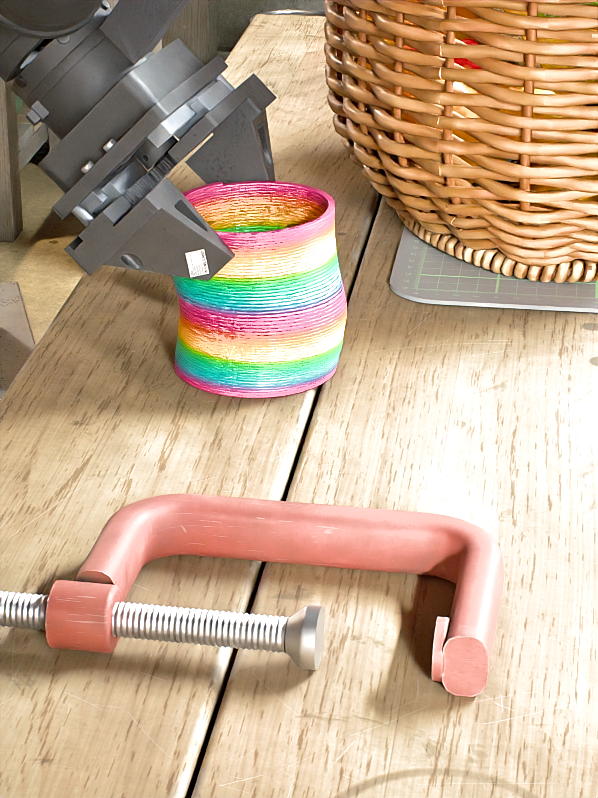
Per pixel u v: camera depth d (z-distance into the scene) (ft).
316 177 3.952
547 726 2.212
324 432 2.894
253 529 2.516
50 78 2.924
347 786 2.110
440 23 3.181
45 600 2.343
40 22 2.824
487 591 2.330
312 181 3.930
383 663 2.330
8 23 2.842
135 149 2.915
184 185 3.906
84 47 2.916
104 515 2.661
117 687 2.282
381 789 2.105
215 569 2.530
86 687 2.282
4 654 2.346
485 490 2.729
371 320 3.280
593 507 2.684
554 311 3.317
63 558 2.555
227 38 12.485
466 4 3.138
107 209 2.842
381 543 2.493
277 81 4.583
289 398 3.001
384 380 3.062
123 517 2.491
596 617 2.424
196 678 2.300
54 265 11.184
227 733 2.199
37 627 2.344
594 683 2.291
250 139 3.125
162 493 2.719
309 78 4.607
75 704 2.250
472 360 3.132
